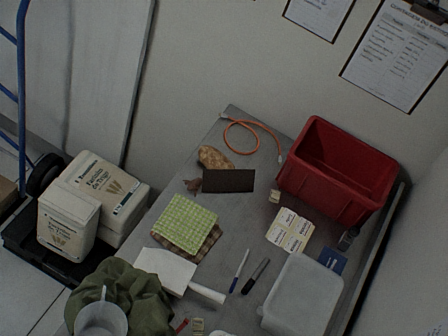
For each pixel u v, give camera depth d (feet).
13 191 8.356
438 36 5.219
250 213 6.010
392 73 5.650
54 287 8.075
